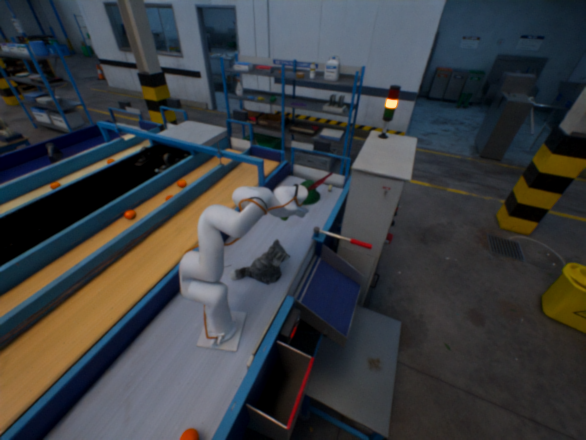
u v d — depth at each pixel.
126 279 1.207
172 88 6.729
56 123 5.061
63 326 1.026
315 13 4.554
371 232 1.495
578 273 2.069
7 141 3.106
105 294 1.143
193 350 1.080
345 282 1.465
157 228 1.486
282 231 1.665
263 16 4.881
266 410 1.121
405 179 1.222
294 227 1.698
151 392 0.961
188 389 0.971
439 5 3.854
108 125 2.217
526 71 6.816
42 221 1.558
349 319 1.324
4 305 1.091
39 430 0.841
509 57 6.817
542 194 2.811
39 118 5.202
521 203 2.946
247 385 0.888
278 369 1.218
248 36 5.200
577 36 6.164
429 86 7.920
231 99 7.345
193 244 1.393
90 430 0.872
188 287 0.951
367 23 4.330
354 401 1.389
